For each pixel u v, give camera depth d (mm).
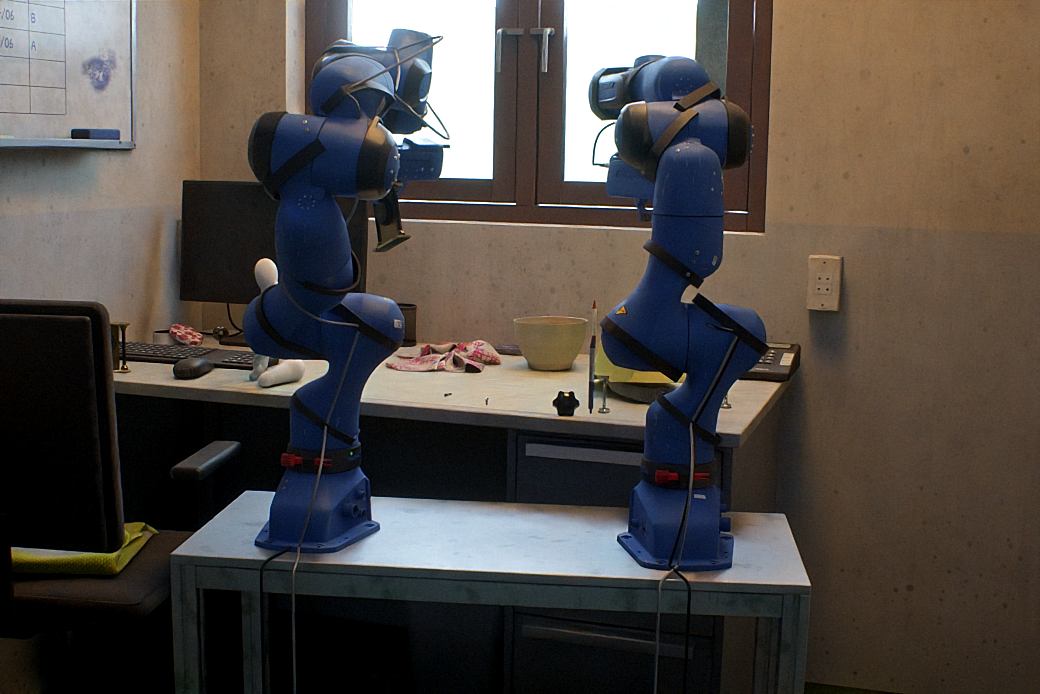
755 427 2416
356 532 2086
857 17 2803
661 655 2402
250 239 3152
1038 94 2707
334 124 1854
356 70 1896
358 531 2092
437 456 3200
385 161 1842
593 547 2063
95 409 2070
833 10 2816
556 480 2419
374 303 2071
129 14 3003
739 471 2399
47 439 2086
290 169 1841
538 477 2429
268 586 1976
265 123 1850
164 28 3162
